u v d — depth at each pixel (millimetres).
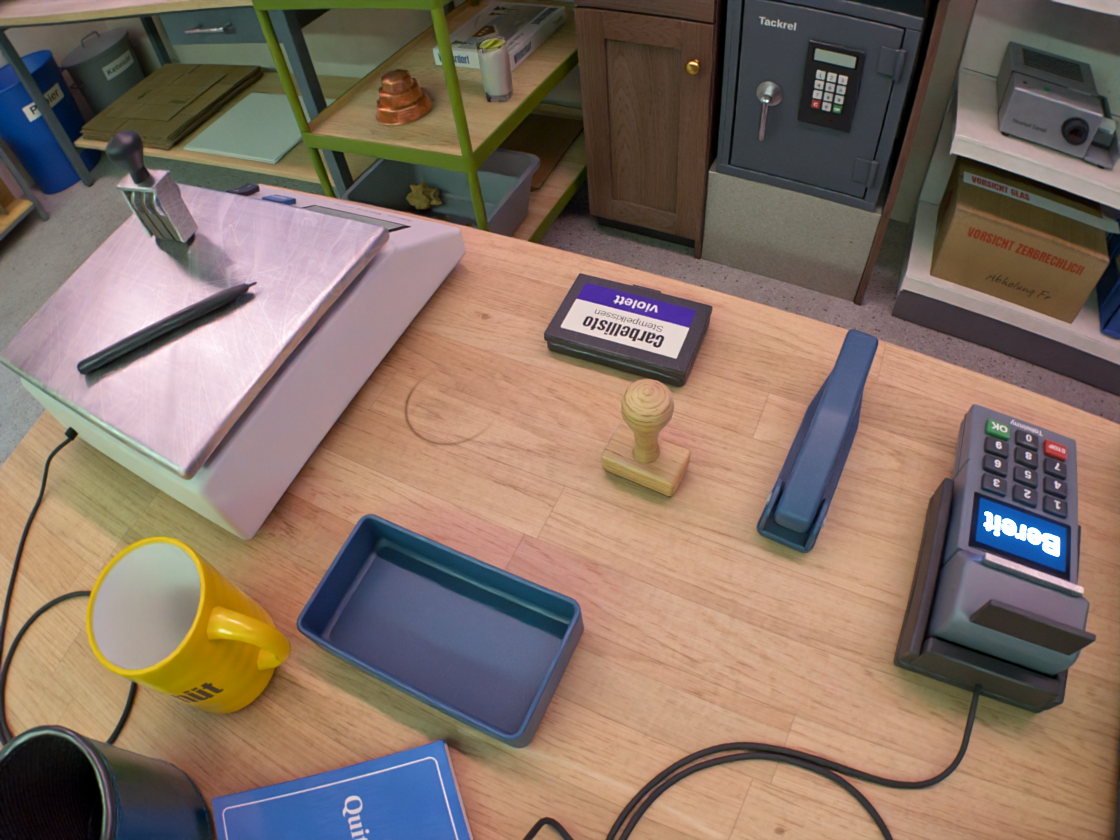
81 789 328
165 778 322
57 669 400
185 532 457
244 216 483
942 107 1570
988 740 329
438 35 1118
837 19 1178
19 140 2323
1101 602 362
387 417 498
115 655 323
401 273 496
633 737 358
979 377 470
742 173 1589
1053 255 1355
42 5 1736
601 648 388
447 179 1862
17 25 1823
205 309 417
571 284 559
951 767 317
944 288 1566
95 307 446
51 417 537
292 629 410
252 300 425
